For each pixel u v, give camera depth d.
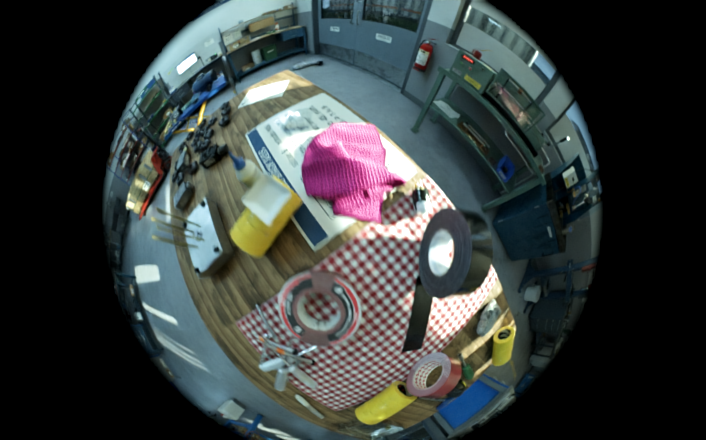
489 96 0.645
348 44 1.660
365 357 0.233
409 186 0.349
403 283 0.286
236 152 0.357
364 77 1.871
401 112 1.622
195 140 0.348
